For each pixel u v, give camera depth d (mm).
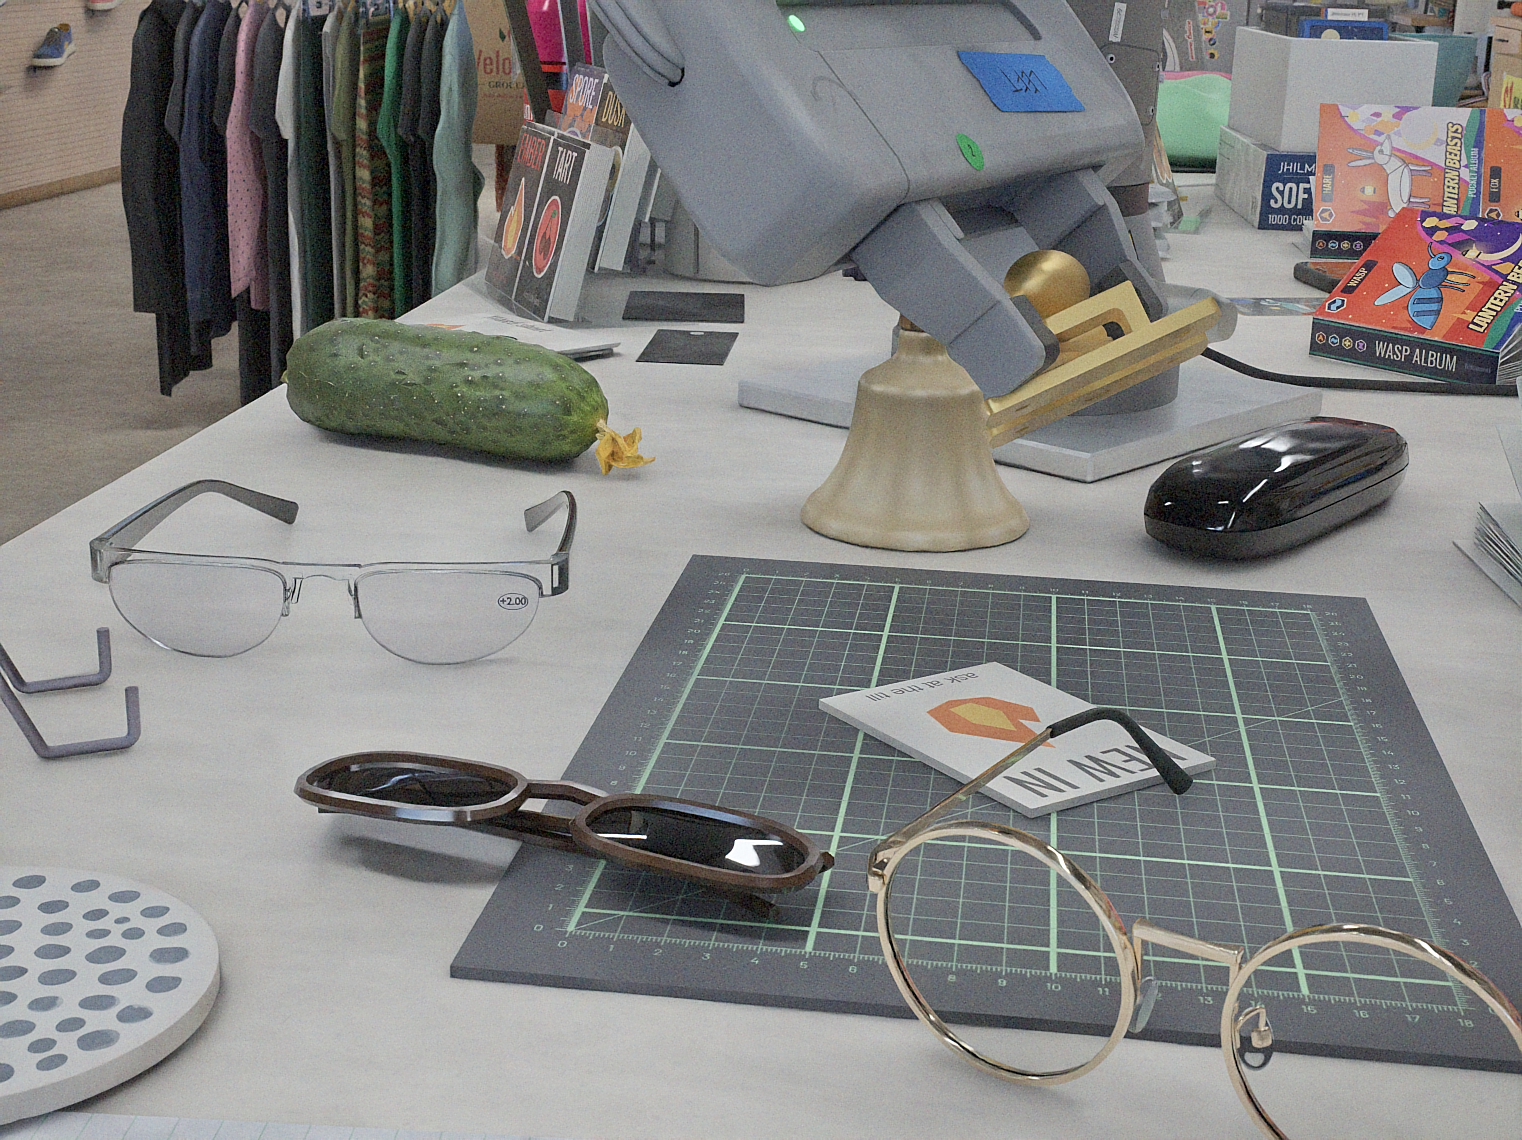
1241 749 550
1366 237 1433
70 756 530
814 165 452
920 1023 412
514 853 482
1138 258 898
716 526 753
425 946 437
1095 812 507
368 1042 399
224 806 503
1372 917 456
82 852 476
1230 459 747
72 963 410
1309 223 1502
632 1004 416
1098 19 861
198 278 4574
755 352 1068
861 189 457
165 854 477
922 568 710
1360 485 768
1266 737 559
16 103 8221
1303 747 553
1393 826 504
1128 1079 394
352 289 4618
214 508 757
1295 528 730
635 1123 375
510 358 820
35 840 482
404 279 4670
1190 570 716
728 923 445
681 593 666
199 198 4557
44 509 4083
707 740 545
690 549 724
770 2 479
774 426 908
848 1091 387
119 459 4474
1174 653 623
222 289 4723
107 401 5004
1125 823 502
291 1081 385
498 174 7515
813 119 457
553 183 1143
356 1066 391
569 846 473
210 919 446
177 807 502
